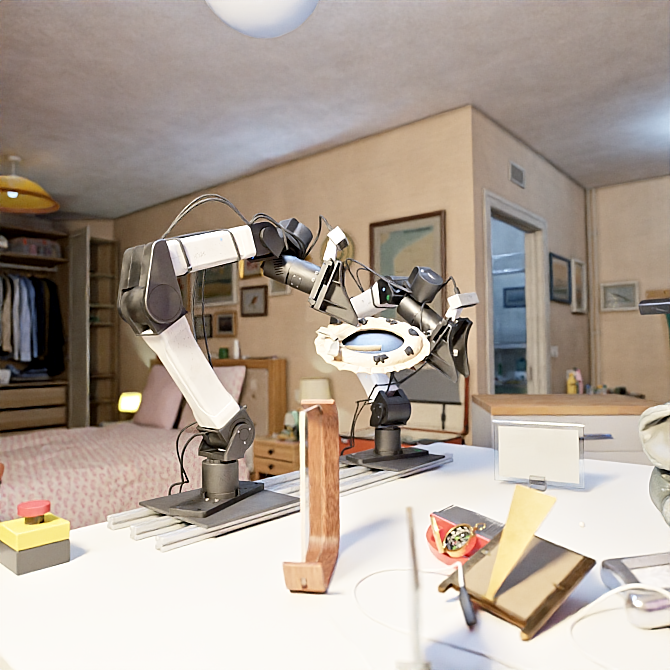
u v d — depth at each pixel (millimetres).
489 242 3351
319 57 2699
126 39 2507
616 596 611
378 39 2545
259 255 984
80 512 2885
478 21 2405
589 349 4951
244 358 4326
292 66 2783
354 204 3793
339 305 1021
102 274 5675
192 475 3455
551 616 569
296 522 902
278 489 1039
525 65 2787
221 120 3429
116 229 5878
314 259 4024
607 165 4340
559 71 2848
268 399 4082
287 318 4193
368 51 2649
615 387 4505
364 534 839
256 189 4443
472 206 3225
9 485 2713
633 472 1220
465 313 3245
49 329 5308
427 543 796
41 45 2535
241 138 3727
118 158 4068
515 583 586
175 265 856
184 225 5074
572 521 883
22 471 2920
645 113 3363
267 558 745
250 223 966
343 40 2550
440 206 3362
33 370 5205
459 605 599
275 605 605
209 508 860
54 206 4174
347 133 3666
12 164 4141
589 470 1249
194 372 887
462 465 1329
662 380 4590
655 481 871
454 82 2968
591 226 4977
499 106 3268
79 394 5163
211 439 949
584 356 4827
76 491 2904
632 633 529
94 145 3800
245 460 3805
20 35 2447
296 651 510
